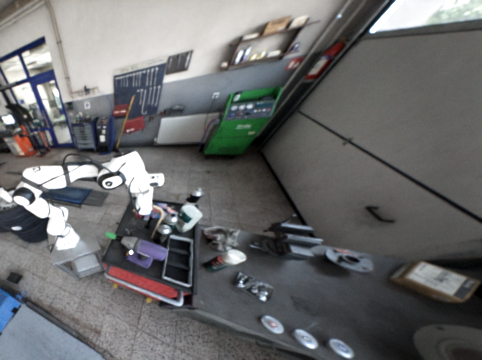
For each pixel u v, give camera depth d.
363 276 0.649
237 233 0.878
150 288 0.921
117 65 2.922
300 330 0.556
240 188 2.218
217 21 2.111
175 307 0.995
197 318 1.001
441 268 0.589
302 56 2.072
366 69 1.475
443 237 0.840
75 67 3.221
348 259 0.668
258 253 0.800
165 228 0.698
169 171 2.924
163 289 0.797
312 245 0.682
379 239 1.064
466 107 0.892
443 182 0.891
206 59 2.426
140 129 3.592
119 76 3.034
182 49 2.440
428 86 1.059
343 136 1.492
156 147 3.881
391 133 1.168
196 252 0.736
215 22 2.123
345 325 0.556
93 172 0.604
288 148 2.139
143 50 2.621
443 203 0.871
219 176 2.518
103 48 2.803
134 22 2.409
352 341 0.526
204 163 2.897
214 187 2.342
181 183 2.574
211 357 1.055
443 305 0.547
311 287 0.655
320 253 0.744
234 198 2.097
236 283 0.705
